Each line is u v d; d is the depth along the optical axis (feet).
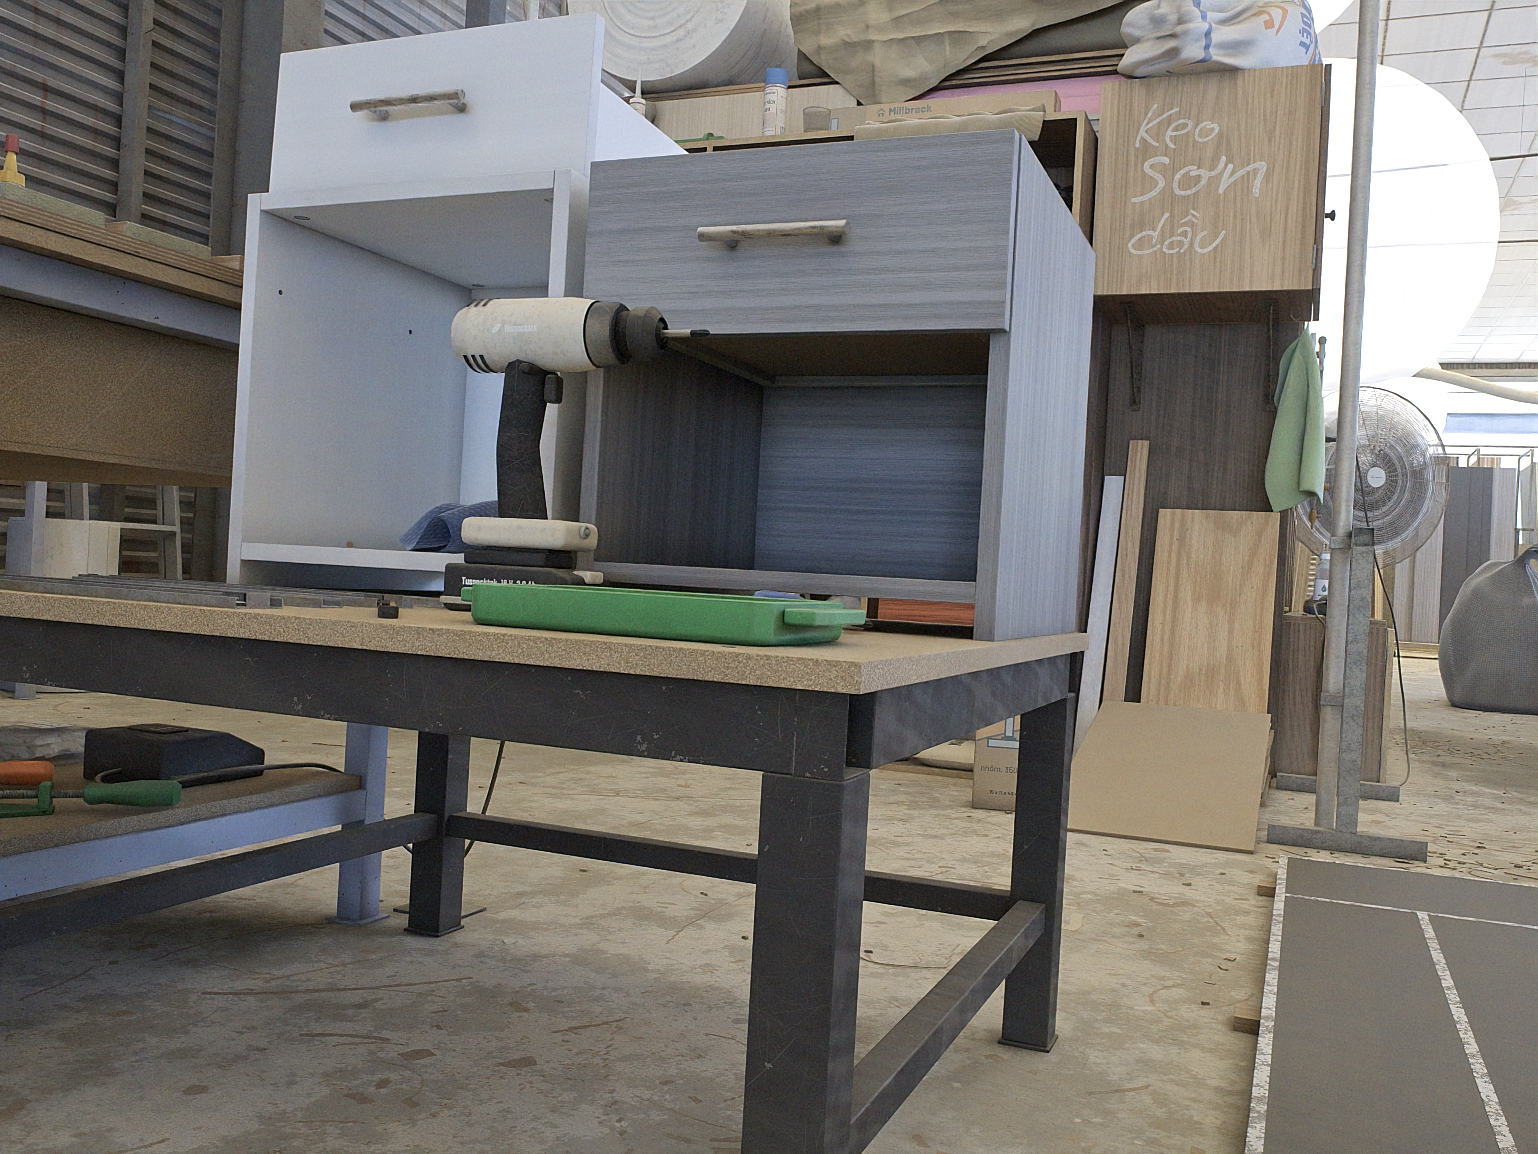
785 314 3.727
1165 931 6.368
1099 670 11.958
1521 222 41.177
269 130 17.104
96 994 4.633
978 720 3.352
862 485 5.018
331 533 4.983
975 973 3.732
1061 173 12.298
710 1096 4.052
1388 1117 3.867
